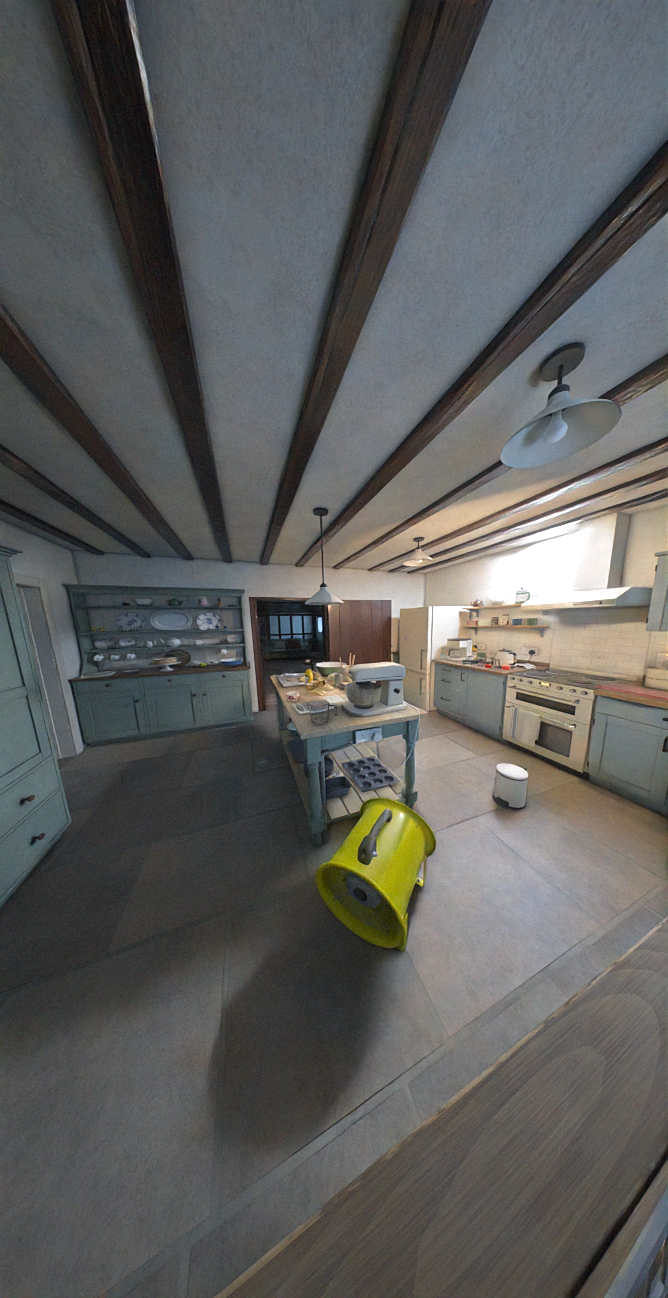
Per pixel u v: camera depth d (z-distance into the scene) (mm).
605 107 384
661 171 425
